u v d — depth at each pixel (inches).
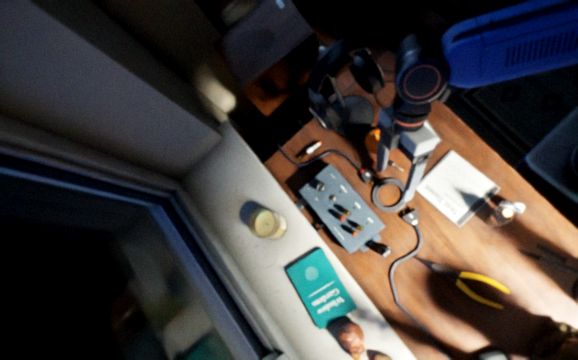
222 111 49.06
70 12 21.33
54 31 18.51
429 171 30.81
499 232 28.58
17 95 19.91
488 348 27.89
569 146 47.57
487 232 28.85
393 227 31.23
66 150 22.91
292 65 36.23
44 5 18.28
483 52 18.34
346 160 33.26
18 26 17.38
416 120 22.64
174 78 35.47
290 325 30.70
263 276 32.00
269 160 35.77
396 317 30.30
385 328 28.23
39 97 20.75
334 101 34.15
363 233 30.18
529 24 16.98
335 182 31.47
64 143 23.30
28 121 21.49
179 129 30.19
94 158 25.11
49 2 19.32
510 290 27.87
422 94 20.51
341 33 71.74
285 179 34.98
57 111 22.13
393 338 27.95
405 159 31.57
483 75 19.41
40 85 20.25
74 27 19.88
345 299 29.01
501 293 28.04
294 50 34.43
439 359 28.89
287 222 31.87
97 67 21.46
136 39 33.25
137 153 29.37
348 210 29.89
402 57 19.98
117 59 22.64
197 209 34.43
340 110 33.63
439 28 65.69
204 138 33.25
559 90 58.19
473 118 61.87
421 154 23.93
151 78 26.89
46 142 21.73
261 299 31.81
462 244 29.33
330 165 31.79
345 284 29.62
